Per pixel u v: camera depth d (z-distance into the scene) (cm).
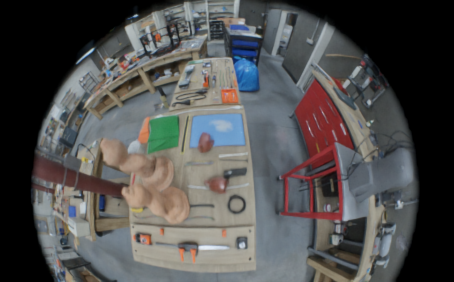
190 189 41.6
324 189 106.7
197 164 43.1
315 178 113.4
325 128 82.0
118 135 146.0
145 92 163.3
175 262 37.3
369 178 25.3
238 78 127.6
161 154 43.9
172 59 96.8
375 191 24.8
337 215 42.7
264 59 186.7
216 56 186.0
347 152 43.0
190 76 50.6
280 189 130.5
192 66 49.0
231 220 40.0
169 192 34.8
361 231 71.4
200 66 54.1
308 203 127.6
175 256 36.0
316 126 94.9
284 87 162.0
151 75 148.2
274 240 121.3
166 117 42.3
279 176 125.7
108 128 151.1
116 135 146.3
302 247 118.8
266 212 126.5
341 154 42.5
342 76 78.6
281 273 113.9
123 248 116.9
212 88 50.2
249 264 37.3
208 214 40.3
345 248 92.9
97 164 47.3
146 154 44.0
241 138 44.4
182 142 44.2
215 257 36.2
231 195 41.3
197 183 42.0
